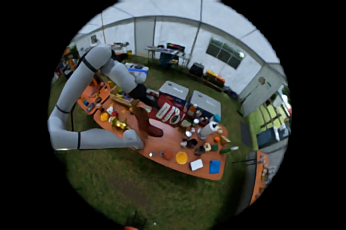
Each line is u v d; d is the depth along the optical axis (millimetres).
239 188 963
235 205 698
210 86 2807
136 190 899
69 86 103
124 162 1129
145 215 630
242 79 2383
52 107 1024
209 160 715
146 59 3335
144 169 1140
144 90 289
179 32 2080
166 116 419
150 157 664
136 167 1131
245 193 780
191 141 807
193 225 527
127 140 382
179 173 1189
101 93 952
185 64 3141
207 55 2436
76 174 625
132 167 1115
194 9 974
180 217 667
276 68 814
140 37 2610
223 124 1937
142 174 1085
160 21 1843
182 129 872
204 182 1115
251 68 1825
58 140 79
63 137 98
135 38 2685
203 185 1079
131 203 729
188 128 890
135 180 999
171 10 1245
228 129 1875
